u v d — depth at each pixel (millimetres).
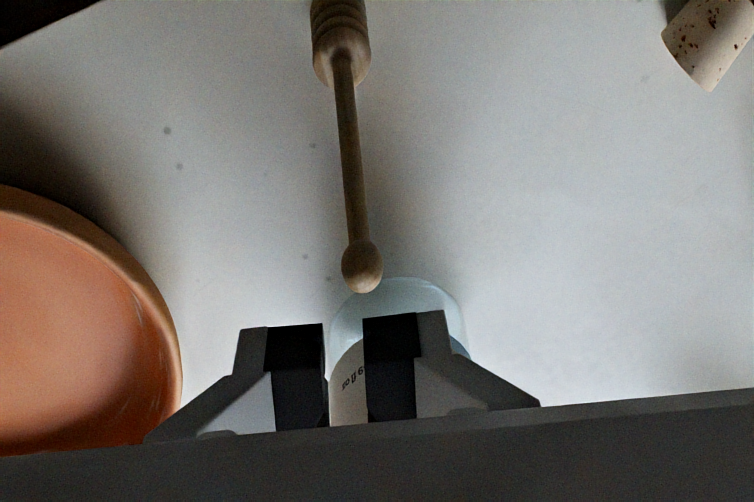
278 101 394
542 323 476
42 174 405
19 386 457
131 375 461
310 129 403
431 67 391
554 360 491
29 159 401
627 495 116
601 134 416
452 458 125
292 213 427
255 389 163
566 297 468
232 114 396
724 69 374
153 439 150
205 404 158
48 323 437
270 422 168
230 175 413
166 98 390
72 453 134
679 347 493
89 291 431
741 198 442
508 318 472
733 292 475
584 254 453
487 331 476
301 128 403
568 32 387
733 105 413
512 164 421
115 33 372
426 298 461
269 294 452
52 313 434
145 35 374
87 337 445
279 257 440
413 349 169
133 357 455
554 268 457
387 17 377
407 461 125
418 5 376
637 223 445
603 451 124
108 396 469
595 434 127
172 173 410
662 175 431
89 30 371
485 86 398
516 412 134
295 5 372
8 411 467
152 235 427
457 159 417
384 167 417
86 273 426
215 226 427
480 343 480
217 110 395
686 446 123
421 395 167
